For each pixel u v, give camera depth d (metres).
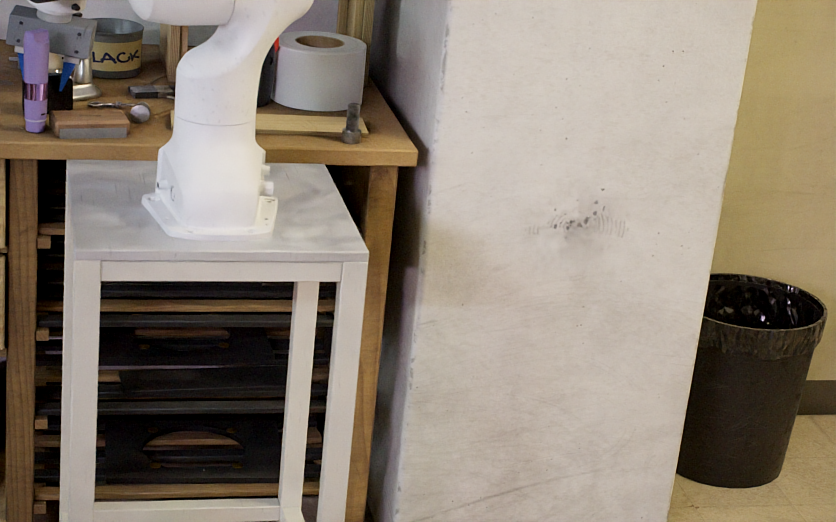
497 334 3.076
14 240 2.850
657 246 3.067
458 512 3.207
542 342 3.100
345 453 2.581
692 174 3.025
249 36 2.456
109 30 3.181
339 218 2.576
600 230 3.034
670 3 2.893
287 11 2.466
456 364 3.084
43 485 3.114
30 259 2.868
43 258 3.186
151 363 3.217
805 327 3.493
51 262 3.174
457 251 2.998
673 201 3.039
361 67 3.056
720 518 3.509
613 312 3.103
